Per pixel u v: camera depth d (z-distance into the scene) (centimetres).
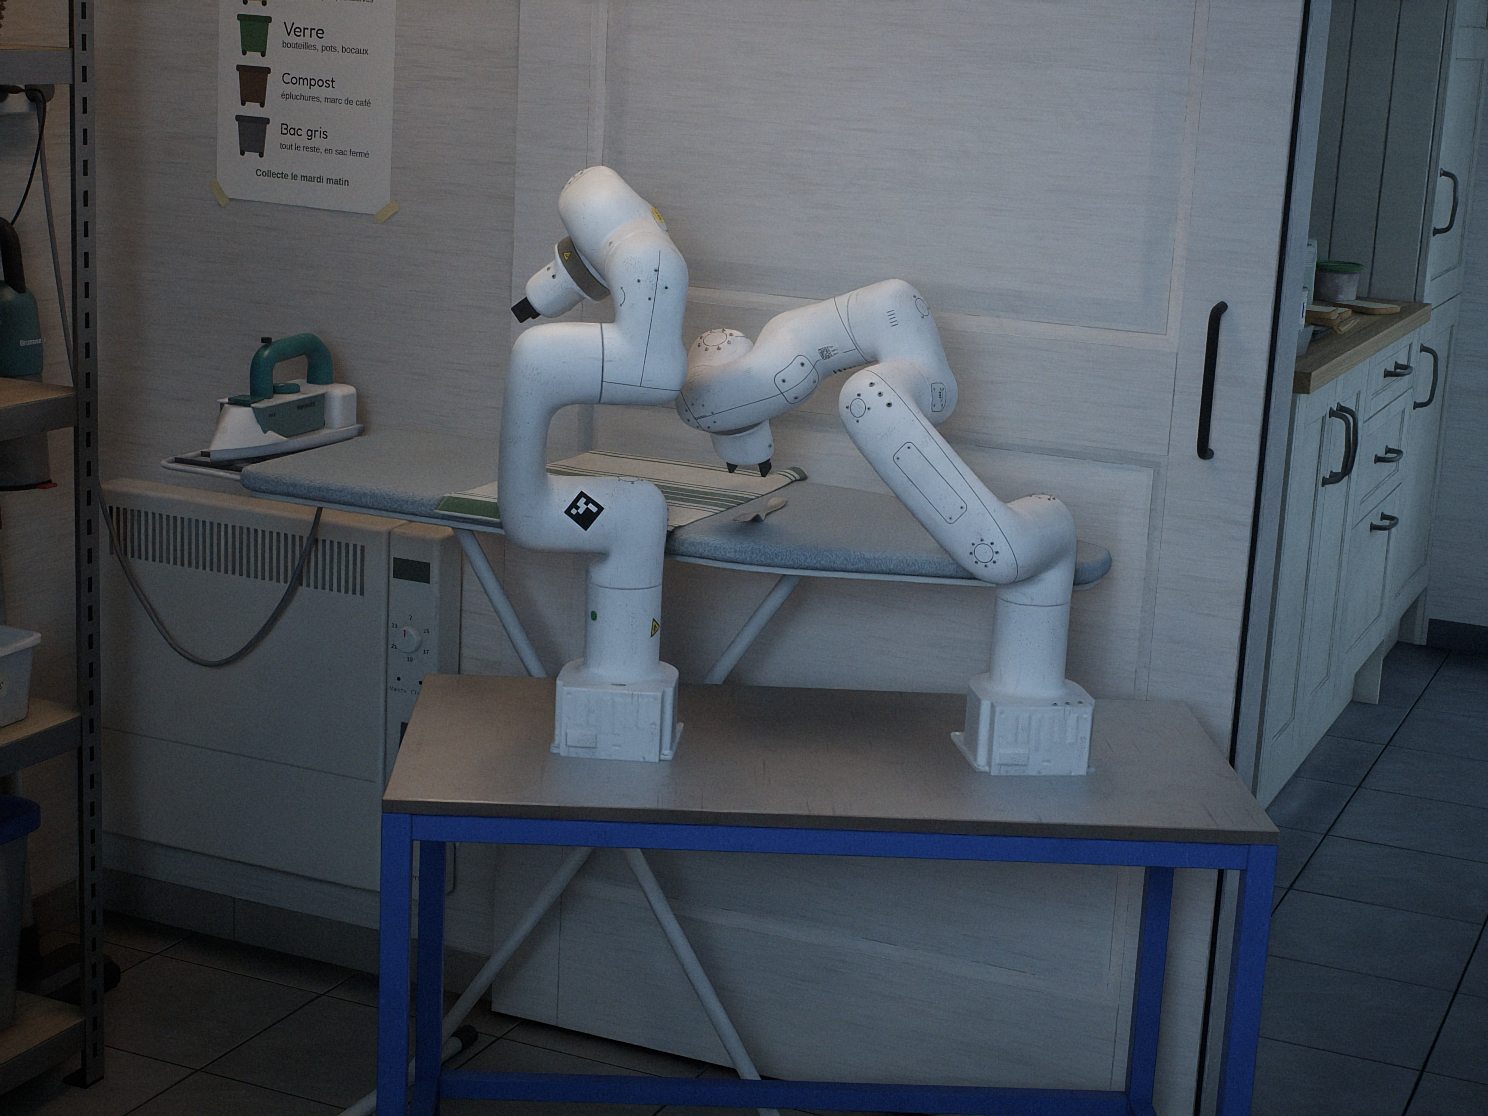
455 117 337.2
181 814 367.5
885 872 326.0
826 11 306.8
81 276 302.7
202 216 357.5
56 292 360.7
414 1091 285.1
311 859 359.0
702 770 249.8
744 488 300.9
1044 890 317.1
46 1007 327.6
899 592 317.6
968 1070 326.1
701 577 329.1
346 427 326.2
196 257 359.3
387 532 343.4
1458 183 523.9
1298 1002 377.1
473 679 278.4
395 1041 242.0
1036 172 299.6
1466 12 531.8
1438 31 515.6
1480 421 588.2
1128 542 303.9
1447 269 558.6
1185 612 302.0
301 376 355.6
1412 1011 375.8
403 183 342.5
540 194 327.8
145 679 365.5
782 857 332.0
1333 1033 366.1
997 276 304.1
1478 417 588.2
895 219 308.2
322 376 326.3
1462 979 390.1
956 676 316.5
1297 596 440.2
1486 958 399.2
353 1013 355.0
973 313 307.0
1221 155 289.6
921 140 304.9
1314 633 458.6
